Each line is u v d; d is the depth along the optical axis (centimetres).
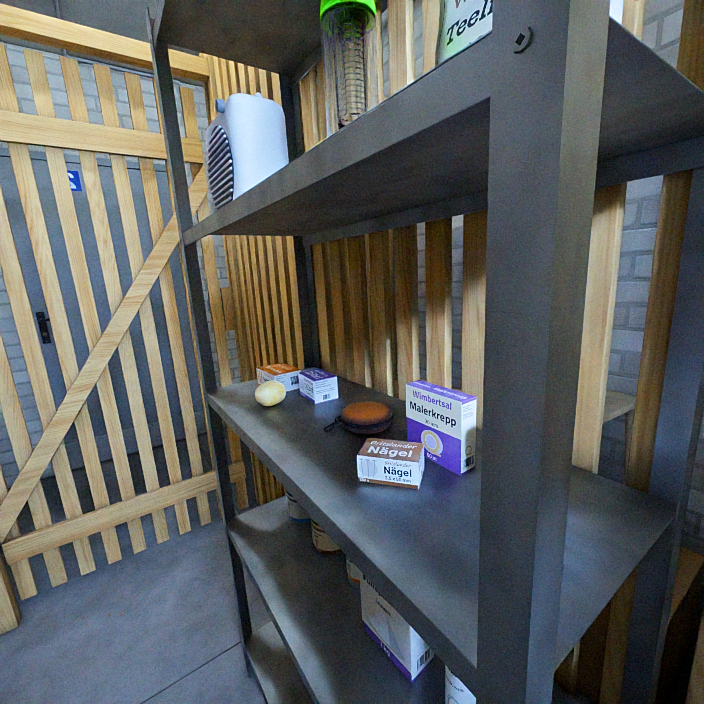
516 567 21.3
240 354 173.8
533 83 16.1
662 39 103.4
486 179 47.9
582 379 48.9
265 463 60.9
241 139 66.2
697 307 37.7
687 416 39.9
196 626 130.9
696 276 37.4
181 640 126.1
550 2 15.0
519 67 16.4
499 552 22.1
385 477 48.6
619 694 52.0
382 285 80.4
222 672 115.1
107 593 147.1
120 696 110.0
